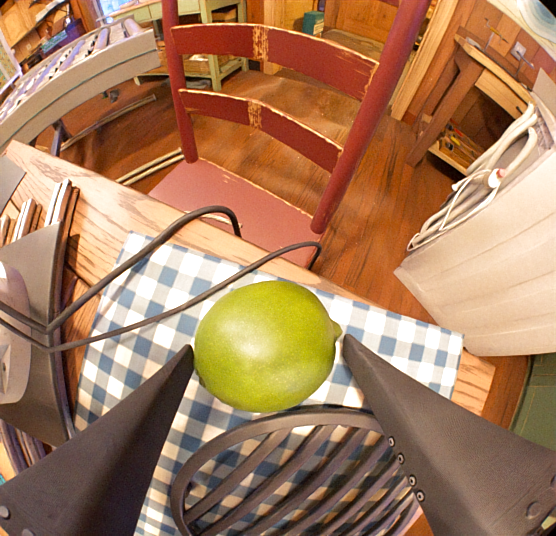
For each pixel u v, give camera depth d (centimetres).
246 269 14.7
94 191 17.0
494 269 48.0
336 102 129.3
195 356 9.5
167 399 7.0
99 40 41.0
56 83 33.6
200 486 10.8
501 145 37.6
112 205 16.5
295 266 15.4
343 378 13.4
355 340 10.0
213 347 8.5
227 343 8.3
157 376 7.6
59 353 12.4
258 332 8.3
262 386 7.9
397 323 14.4
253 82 134.5
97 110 131.7
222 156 111.1
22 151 20.4
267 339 8.1
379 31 175.2
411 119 122.8
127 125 121.6
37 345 8.7
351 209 103.8
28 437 8.4
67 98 41.8
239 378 8.0
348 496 10.7
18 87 37.9
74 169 18.0
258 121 36.9
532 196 26.6
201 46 25.2
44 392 9.5
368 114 22.9
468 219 48.7
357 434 10.7
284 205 51.4
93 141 118.6
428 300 85.7
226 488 9.5
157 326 13.9
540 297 35.0
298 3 109.2
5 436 7.4
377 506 9.0
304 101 127.8
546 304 33.3
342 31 195.2
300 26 141.1
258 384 7.9
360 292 92.8
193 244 15.6
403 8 9.2
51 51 77.8
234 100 34.0
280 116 32.5
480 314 62.2
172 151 112.5
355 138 26.9
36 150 19.9
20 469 6.6
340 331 10.9
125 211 16.4
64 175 17.8
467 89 54.0
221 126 118.3
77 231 15.8
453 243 57.6
